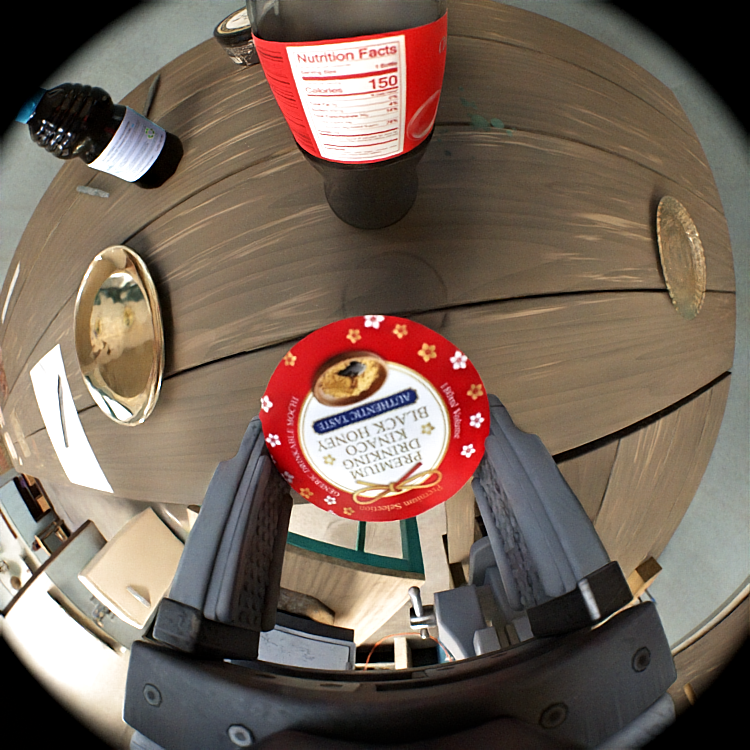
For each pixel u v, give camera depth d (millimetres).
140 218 139
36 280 140
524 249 151
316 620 313
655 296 150
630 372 174
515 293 161
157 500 232
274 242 153
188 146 122
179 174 130
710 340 154
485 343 172
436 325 169
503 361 175
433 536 1312
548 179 131
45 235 119
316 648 250
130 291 157
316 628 290
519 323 167
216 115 113
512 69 91
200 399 189
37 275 137
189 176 132
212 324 170
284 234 152
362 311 167
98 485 239
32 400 205
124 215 136
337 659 240
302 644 250
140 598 804
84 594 973
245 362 179
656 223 116
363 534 860
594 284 154
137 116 56
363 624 386
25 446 259
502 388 181
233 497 56
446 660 1514
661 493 229
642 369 173
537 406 185
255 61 88
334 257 157
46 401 200
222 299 165
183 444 203
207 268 157
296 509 1267
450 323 169
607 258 146
